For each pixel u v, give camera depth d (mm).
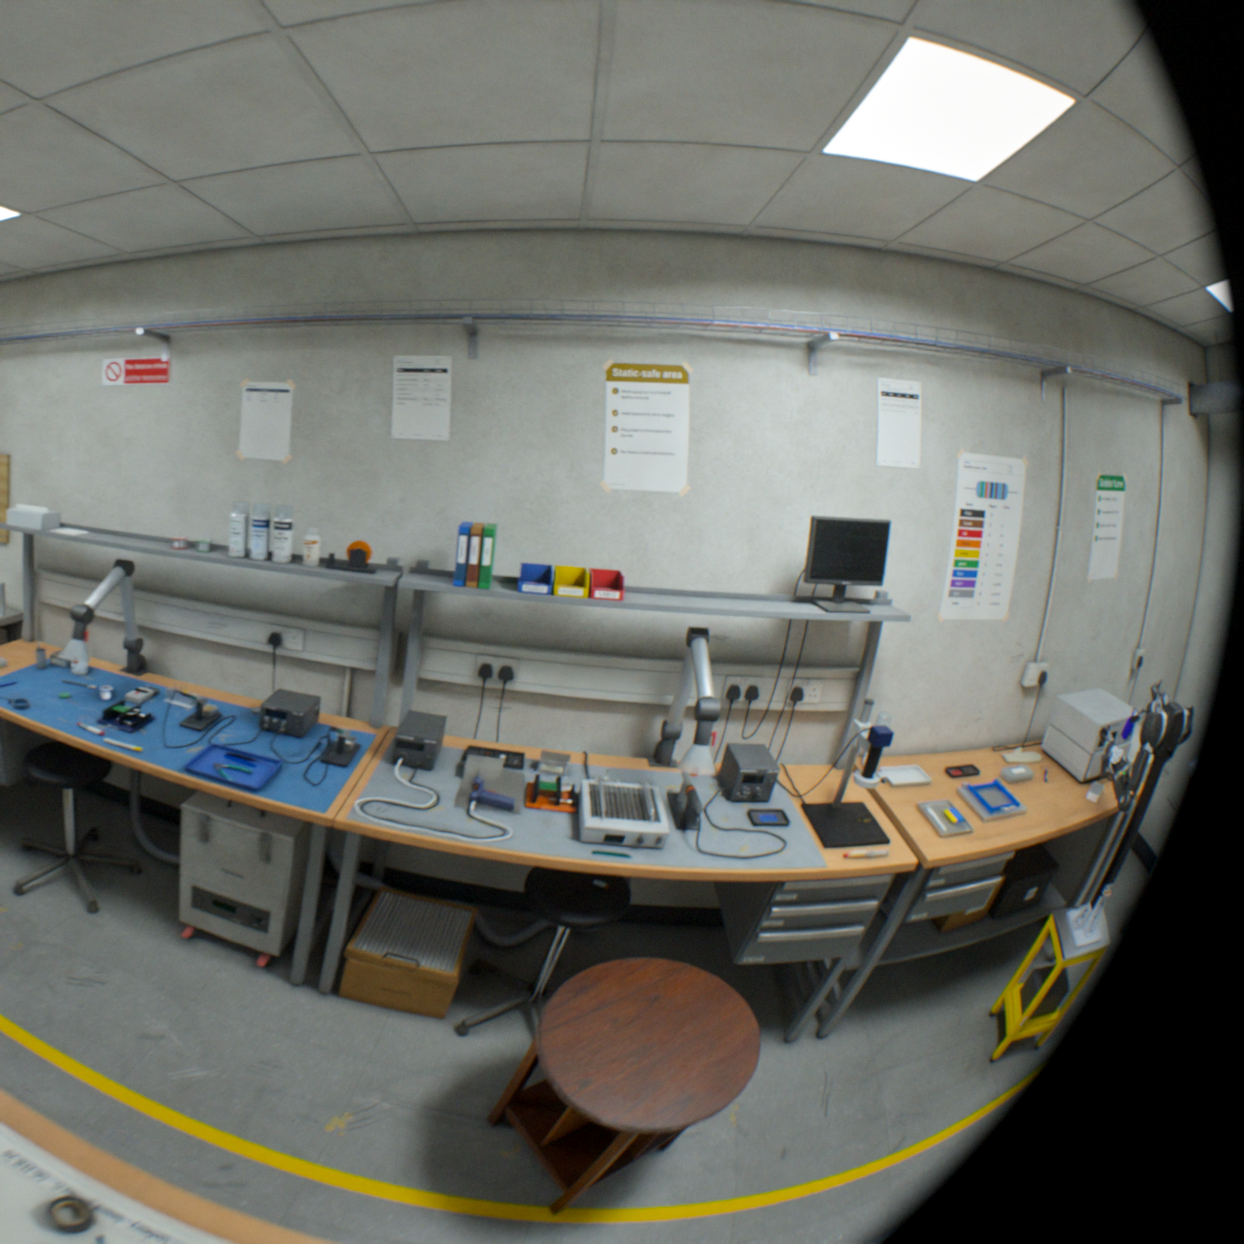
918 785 990
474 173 1566
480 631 2073
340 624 2308
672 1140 654
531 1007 1413
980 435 1080
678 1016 831
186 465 2638
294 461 2408
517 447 2008
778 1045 820
